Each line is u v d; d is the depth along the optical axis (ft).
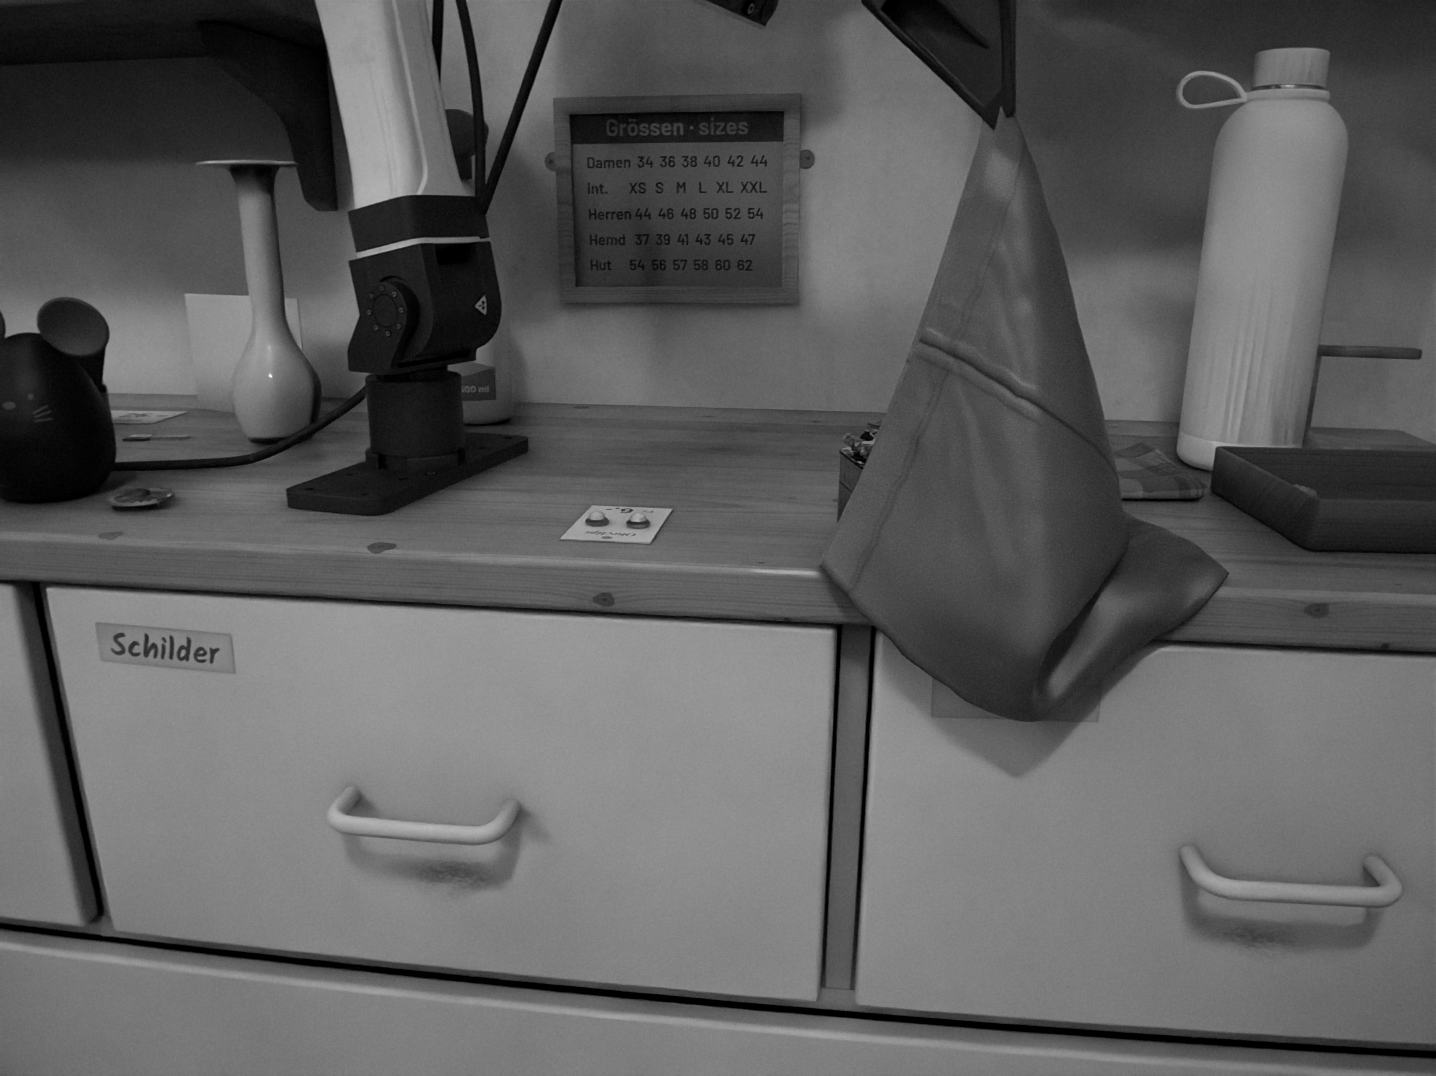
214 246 3.304
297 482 2.285
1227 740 1.751
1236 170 2.261
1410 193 2.853
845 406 3.214
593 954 2.028
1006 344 1.605
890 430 1.693
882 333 3.139
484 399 2.897
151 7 2.377
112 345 3.442
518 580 1.805
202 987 2.177
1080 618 1.677
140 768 2.033
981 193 1.619
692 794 1.900
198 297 3.048
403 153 2.058
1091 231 2.986
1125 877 1.846
